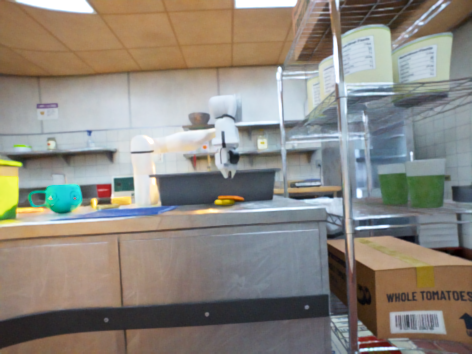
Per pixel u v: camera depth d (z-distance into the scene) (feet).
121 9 7.690
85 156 11.801
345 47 2.545
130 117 11.847
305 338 2.303
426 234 9.764
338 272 3.313
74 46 9.482
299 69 12.063
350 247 2.278
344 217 2.301
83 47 9.569
